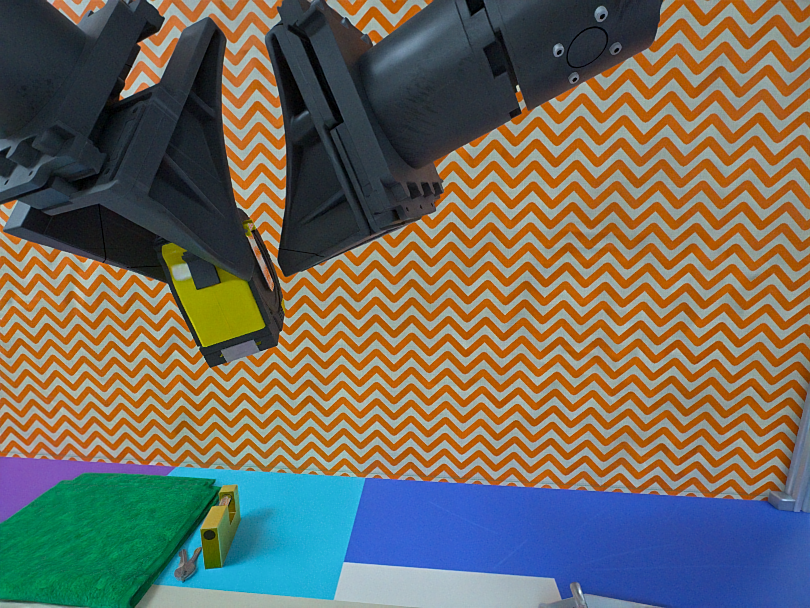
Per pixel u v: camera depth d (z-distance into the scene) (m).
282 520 0.476
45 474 0.563
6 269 0.540
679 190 0.447
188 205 0.170
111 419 0.576
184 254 0.199
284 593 0.380
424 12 0.142
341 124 0.159
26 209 0.173
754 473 0.508
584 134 0.444
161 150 0.141
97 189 0.131
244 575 0.400
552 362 0.501
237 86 0.465
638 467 0.520
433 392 0.524
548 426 0.519
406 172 0.166
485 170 0.461
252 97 0.466
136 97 0.147
